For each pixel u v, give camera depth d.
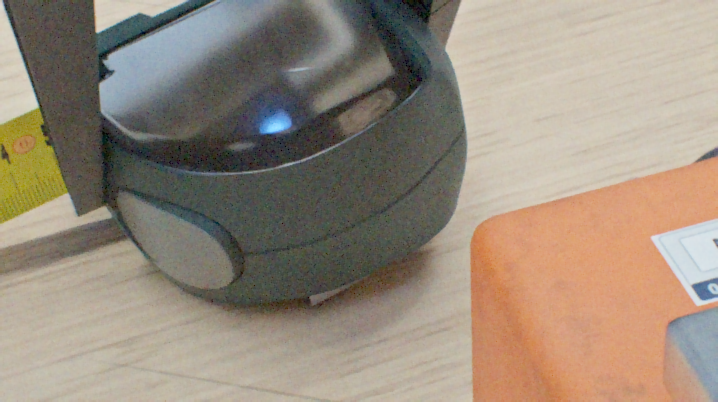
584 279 0.266
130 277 0.388
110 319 0.378
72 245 0.397
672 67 0.435
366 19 0.372
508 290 0.268
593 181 0.404
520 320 0.263
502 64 0.440
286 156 0.348
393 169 0.355
